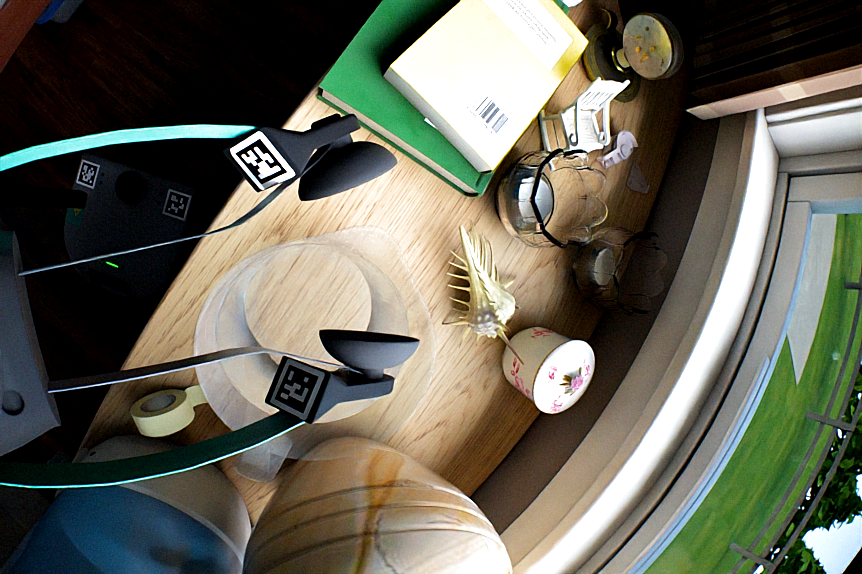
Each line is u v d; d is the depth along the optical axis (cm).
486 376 34.2
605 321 37.1
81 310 91.1
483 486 34.8
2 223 86.4
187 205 82.9
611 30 36.7
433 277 33.5
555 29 30.1
